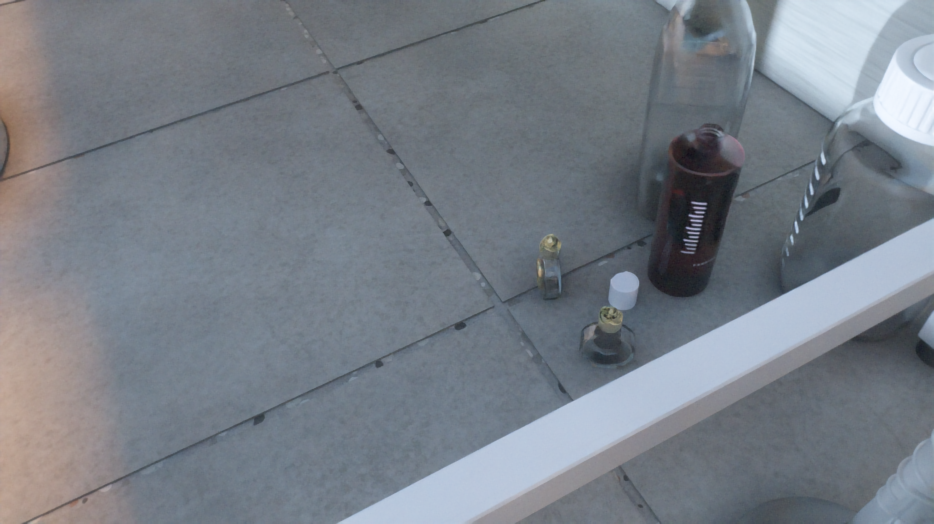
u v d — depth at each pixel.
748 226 0.779
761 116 0.904
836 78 0.859
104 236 0.829
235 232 0.820
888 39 0.779
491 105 0.954
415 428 0.639
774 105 0.917
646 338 0.689
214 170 0.897
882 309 0.449
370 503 0.596
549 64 1.010
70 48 1.117
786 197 0.806
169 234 0.825
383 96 0.982
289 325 0.726
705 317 0.702
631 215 0.801
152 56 1.087
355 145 0.914
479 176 0.860
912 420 0.617
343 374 0.682
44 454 0.645
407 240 0.796
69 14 1.191
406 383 0.671
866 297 0.439
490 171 0.865
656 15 1.079
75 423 0.664
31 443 0.653
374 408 0.655
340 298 0.745
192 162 0.910
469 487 0.372
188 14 1.167
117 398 0.680
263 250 0.799
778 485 0.586
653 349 0.680
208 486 0.615
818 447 0.606
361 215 0.827
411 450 0.625
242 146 0.926
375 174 0.874
